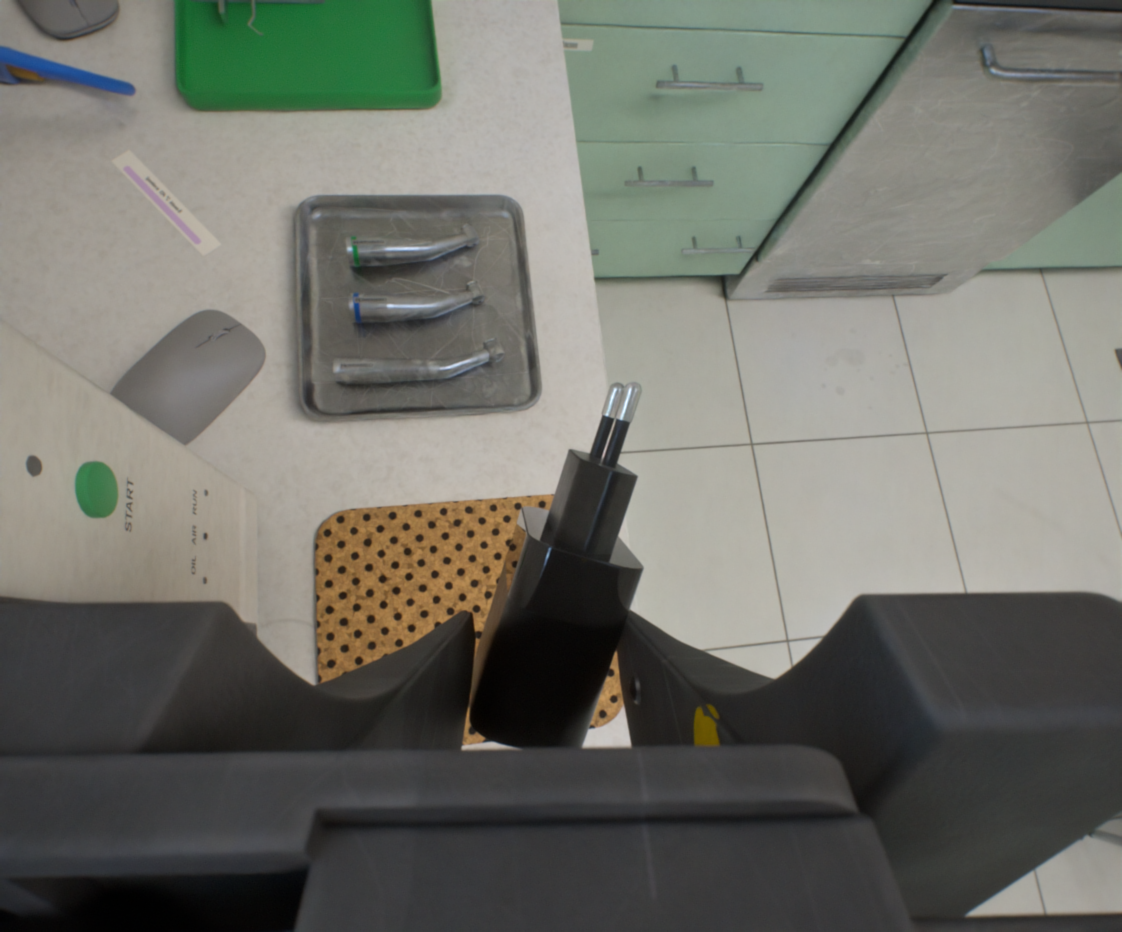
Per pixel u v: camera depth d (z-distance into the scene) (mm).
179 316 424
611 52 850
